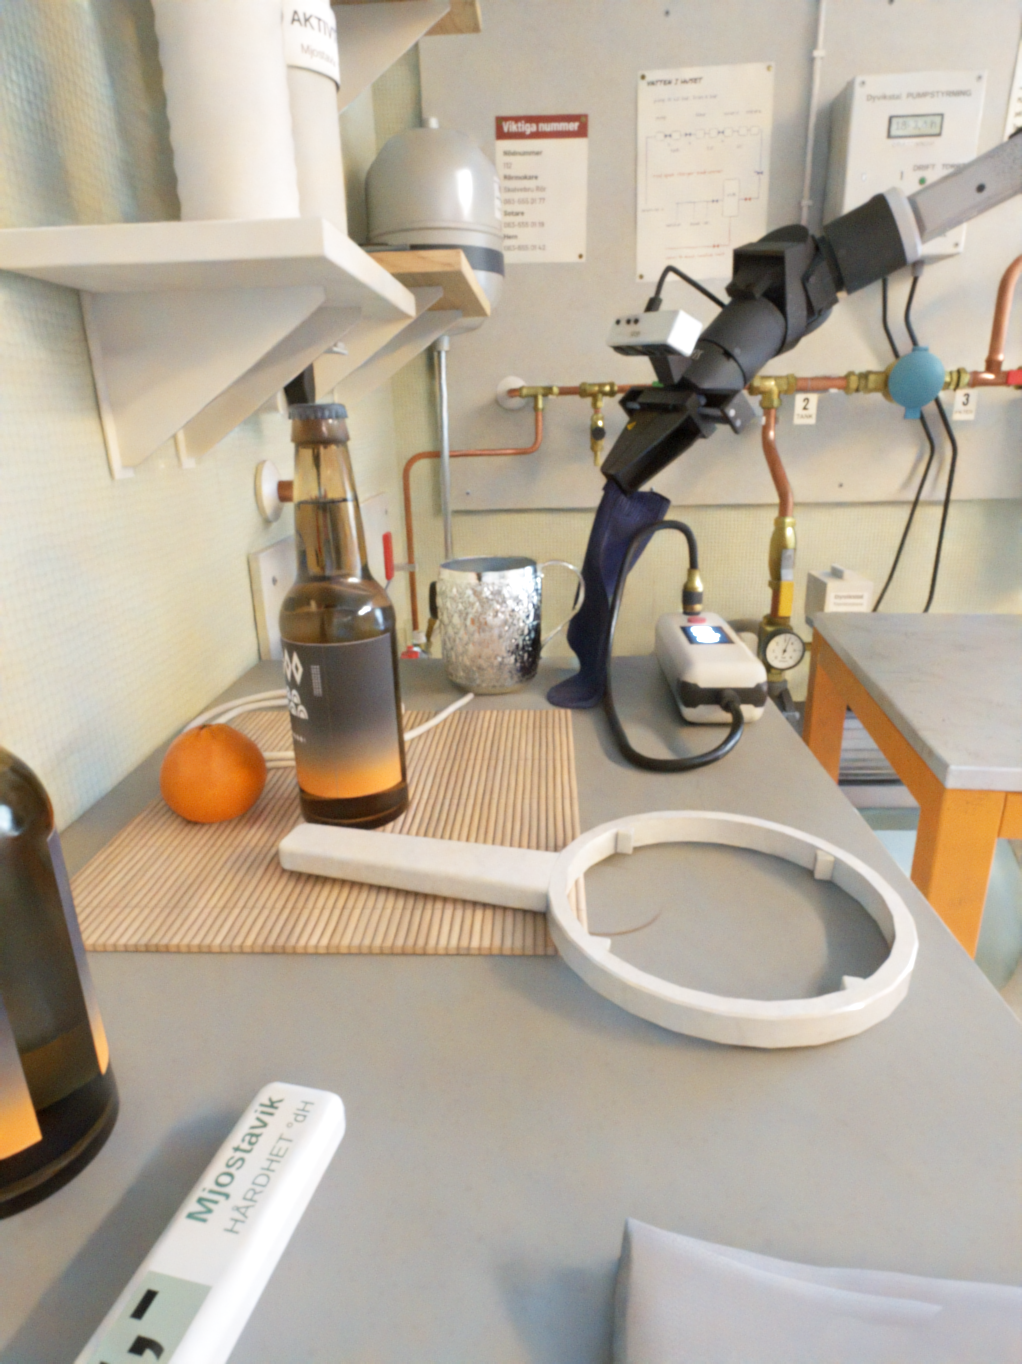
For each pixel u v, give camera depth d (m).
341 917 0.363
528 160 1.306
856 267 0.638
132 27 0.547
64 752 0.463
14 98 0.424
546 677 0.698
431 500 1.506
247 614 0.745
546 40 1.255
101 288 0.472
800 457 1.435
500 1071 0.281
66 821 0.464
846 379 1.303
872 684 0.679
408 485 1.347
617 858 0.413
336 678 0.404
